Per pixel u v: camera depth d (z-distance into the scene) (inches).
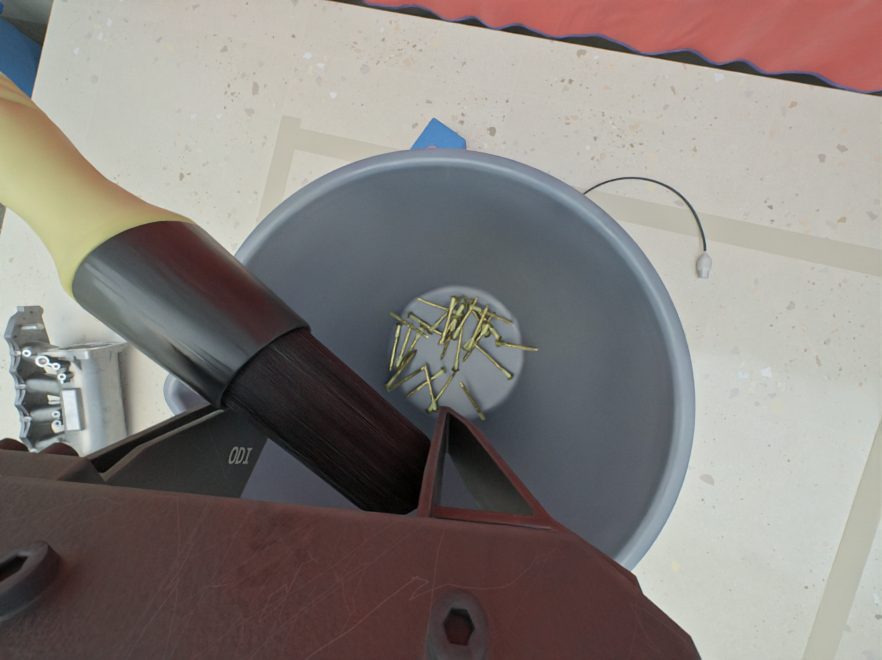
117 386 19.47
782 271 16.21
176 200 20.20
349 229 9.61
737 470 16.47
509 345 16.63
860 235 15.81
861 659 15.85
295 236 8.51
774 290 16.25
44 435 19.88
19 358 18.80
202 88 19.97
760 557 16.36
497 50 17.85
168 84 20.25
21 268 21.56
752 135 16.36
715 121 16.56
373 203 8.80
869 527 15.78
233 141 19.73
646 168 16.95
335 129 18.96
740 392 16.45
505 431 15.19
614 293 7.96
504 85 17.81
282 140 19.34
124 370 20.66
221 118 19.82
